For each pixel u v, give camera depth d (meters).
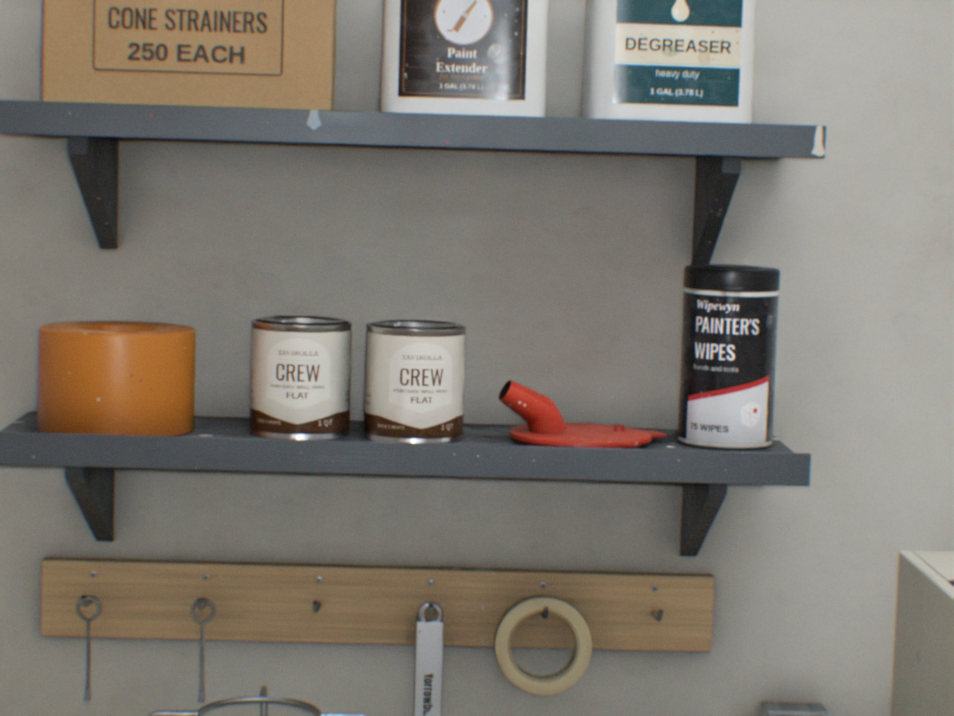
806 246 2.427
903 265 2.432
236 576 2.431
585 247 2.421
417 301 2.423
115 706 2.463
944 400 2.450
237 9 2.155
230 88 2.163
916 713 2.219
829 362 2.442
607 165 2.412
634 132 2.148
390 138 2.143
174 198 2.405
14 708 2.460
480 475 2.181
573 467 2.182
